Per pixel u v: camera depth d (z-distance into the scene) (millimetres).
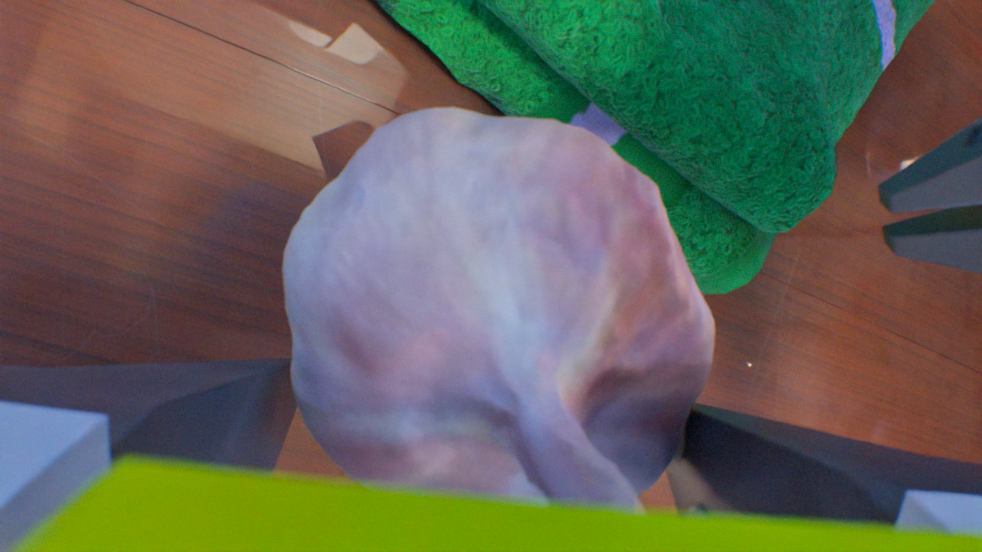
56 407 52
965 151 87
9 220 130
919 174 90
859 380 247
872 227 245
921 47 252
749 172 155
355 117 160
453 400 74
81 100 134
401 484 82
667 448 89
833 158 160
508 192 75
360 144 161
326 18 155
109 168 138
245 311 152
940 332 269
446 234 75
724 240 183
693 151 155
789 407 231
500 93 164
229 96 147
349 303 76
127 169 139
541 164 77
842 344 241
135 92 139
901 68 247
